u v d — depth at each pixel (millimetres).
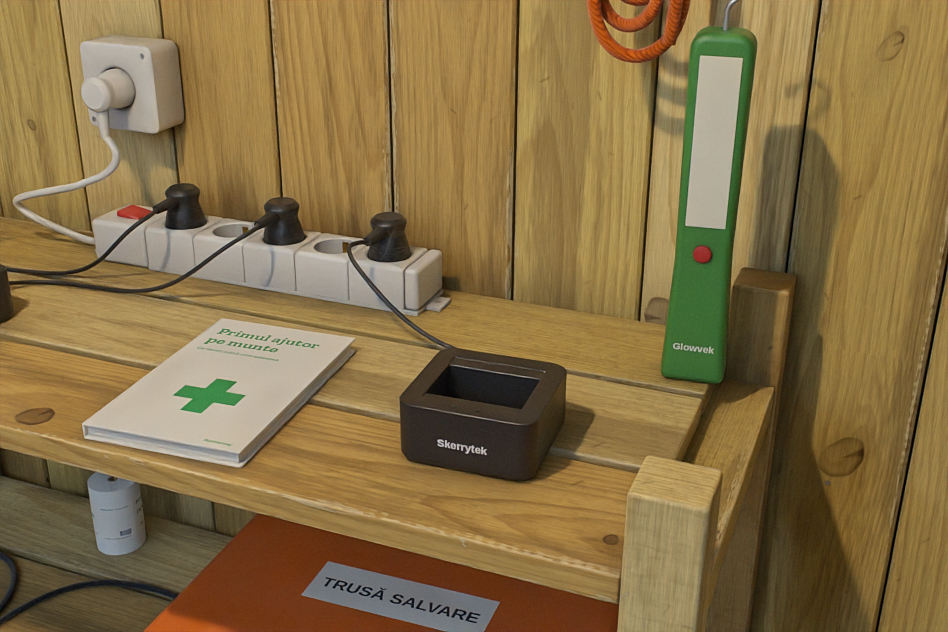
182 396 781
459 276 1008
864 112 823
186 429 739
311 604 917
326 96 990
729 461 769
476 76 929
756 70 842
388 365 856
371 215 1019
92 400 800
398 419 784
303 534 1007
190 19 1014
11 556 1187
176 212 1014
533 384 744
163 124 1025
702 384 831
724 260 788
